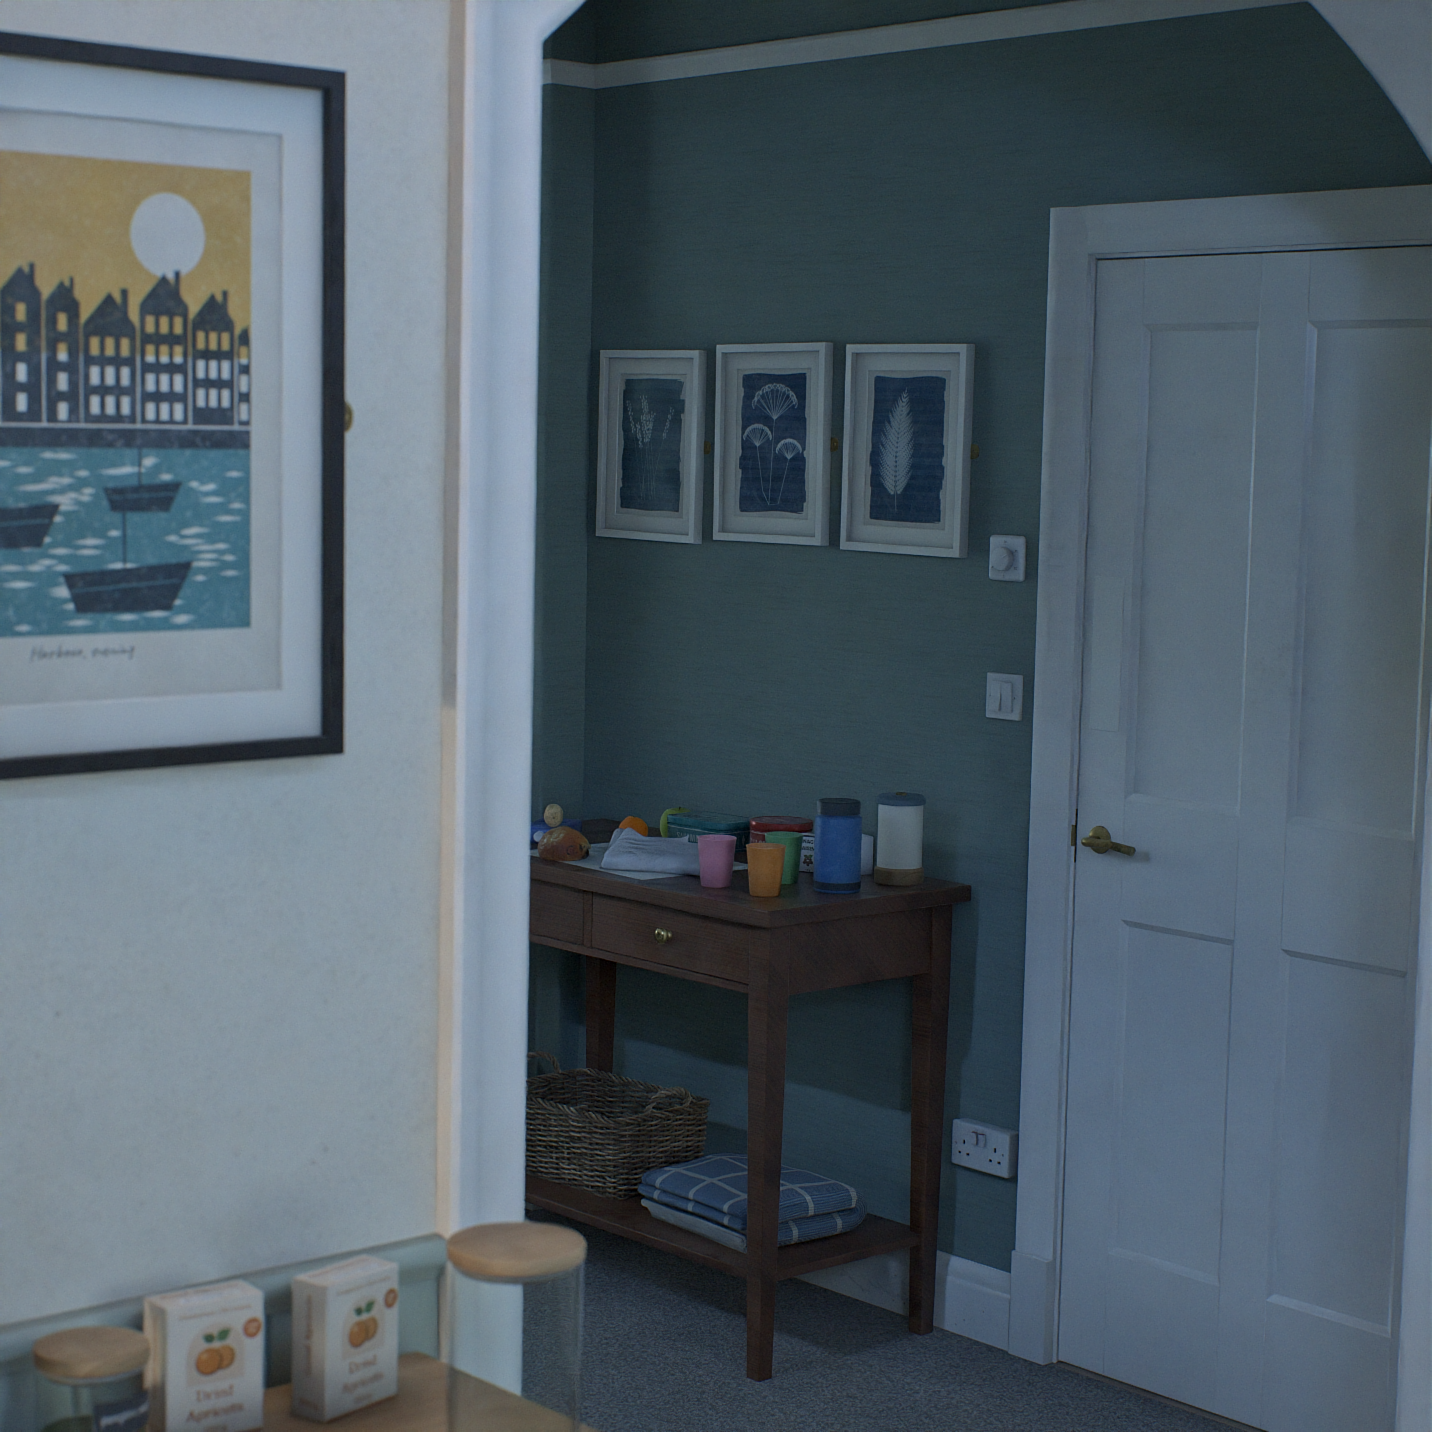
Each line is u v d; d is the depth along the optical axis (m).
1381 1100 4.656
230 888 2.291
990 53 5.168
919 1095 5.315
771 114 5.613
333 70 2.262
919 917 5.241
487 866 2.449
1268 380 4.739
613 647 6.070
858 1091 5.570
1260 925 4.810
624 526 6.002
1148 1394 5.048
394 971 2.411
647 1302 5.524
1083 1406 4.982
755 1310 5.063
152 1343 2.191
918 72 5.306
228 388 2.239
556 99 5.951
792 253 5.589
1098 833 5.061
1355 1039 4.689
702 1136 5.668
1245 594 4.812
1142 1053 5.035
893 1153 5.505
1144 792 5.001
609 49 5.977
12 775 2.125
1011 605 5.199
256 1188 2.335
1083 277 5.013
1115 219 4.941
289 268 2.264
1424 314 4.504
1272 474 4.743
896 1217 5.508
